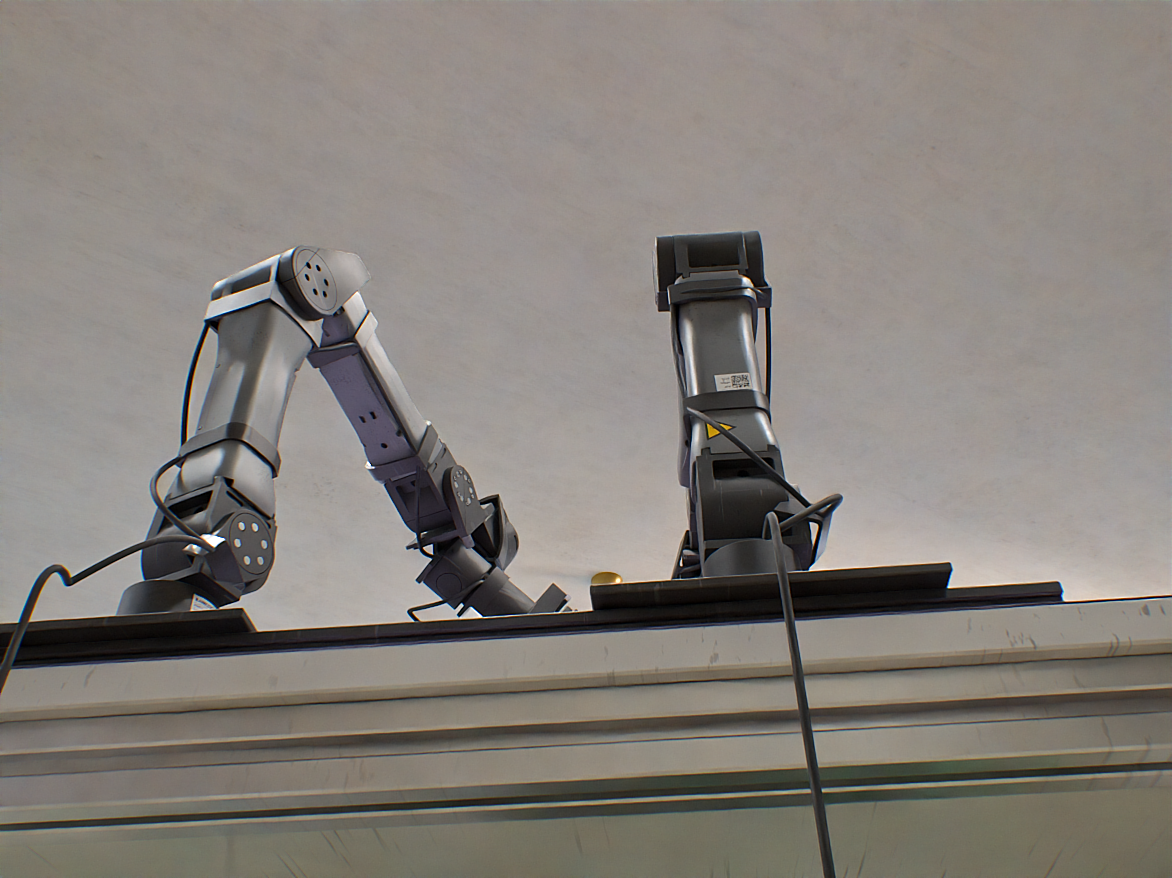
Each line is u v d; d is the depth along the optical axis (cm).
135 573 409.2
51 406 339.1
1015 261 300.9
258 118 263.2
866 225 290.7
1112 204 286.7
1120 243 296.7
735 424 73.6
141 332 315.9
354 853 69.9
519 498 378.2
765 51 252.0
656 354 326.0
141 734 54.0
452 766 51.3
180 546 70.4
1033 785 51.8
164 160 271.8
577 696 53.2
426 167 274.6
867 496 380.4
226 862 70.7
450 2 241.9
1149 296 311.5
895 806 65.5
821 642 52.8
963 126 268.0
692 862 72.1
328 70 253.9
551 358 326.6
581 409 344.0
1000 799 64.9
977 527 395.5
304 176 276.1
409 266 298.8
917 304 312.5
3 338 316.8
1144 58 254.9
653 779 50.6
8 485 368.3
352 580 415.1
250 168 274.0
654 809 53.2
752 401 74.9
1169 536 401.7
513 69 254.5
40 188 277.5
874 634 52.8
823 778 50.8
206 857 70.0
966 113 265.3
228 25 245.1
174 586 66.5
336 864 71.3
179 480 75.2
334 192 279.9
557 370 330.5
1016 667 52.0
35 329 314.4
